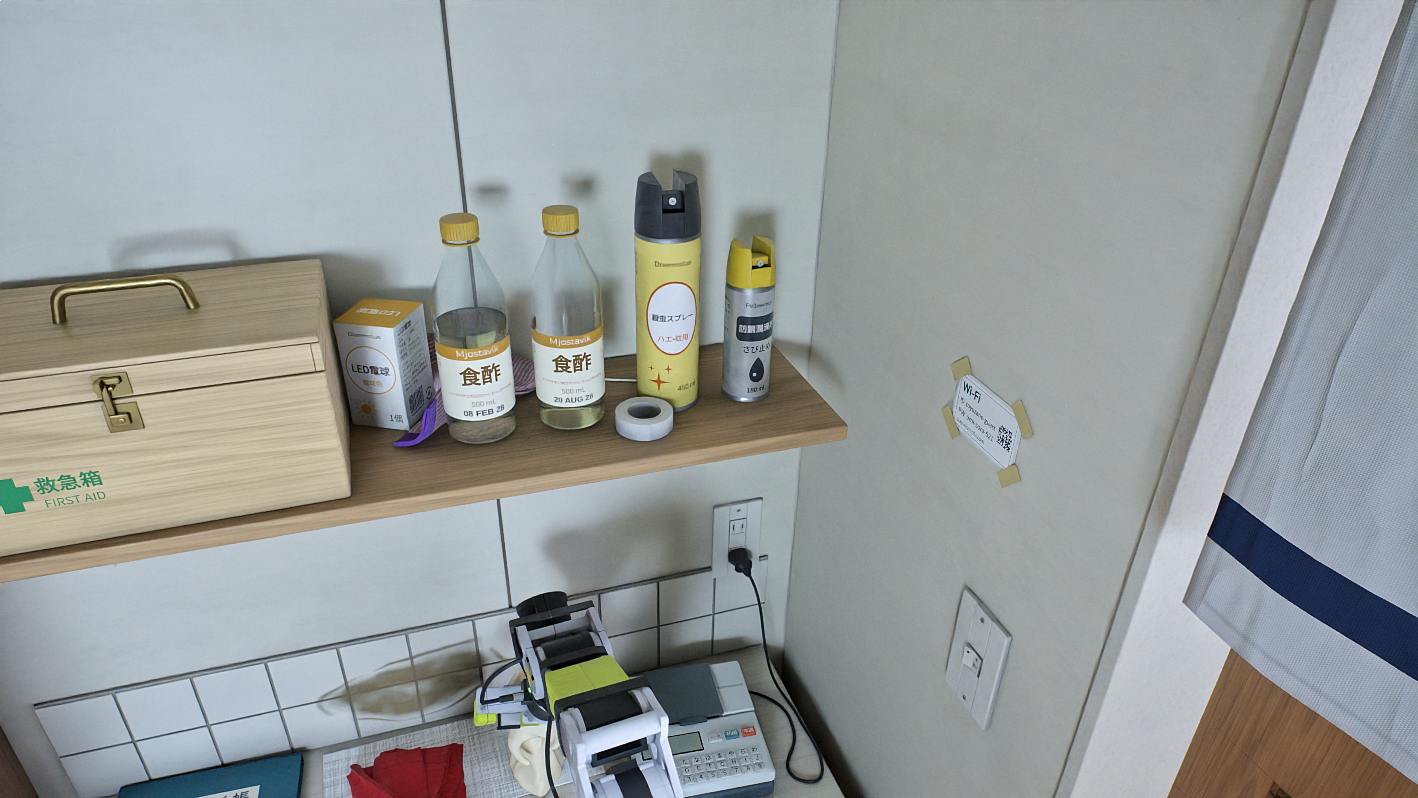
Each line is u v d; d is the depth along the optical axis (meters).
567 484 0.836
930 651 0.944
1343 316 0.411
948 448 0.855
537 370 0.870
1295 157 0.484
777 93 0.955
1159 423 0.601
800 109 0.972
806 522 1.220
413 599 1.109
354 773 1.115
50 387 0.656
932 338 0.854
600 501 1.132
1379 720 0.432
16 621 0.951
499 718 1.035
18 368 0.649
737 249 0.880
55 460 0.682
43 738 1.028
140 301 0.759
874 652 1.074
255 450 0.734
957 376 0.819
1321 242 0.418
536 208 0.928
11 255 0.789
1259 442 0.465
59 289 0.707
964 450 0.829
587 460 0.846
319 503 0.776
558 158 0.911
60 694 1.009
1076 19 0.619
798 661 1.327
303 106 0.812
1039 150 0.674
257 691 1.085
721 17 0.898
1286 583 0.459
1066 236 0.660
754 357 0.928
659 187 0.819
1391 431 0.398
